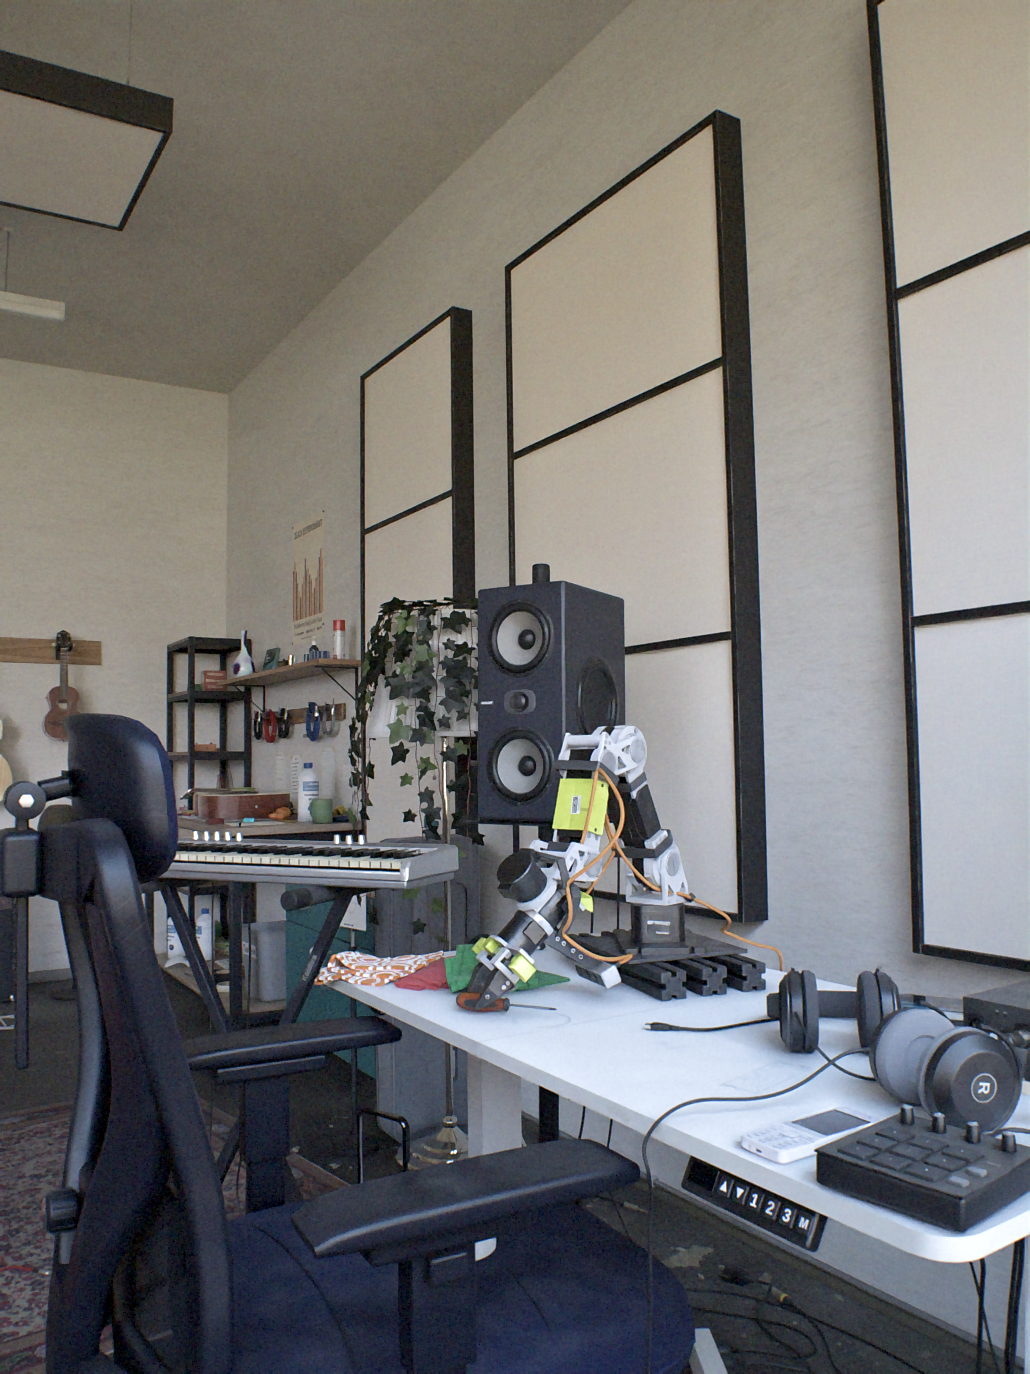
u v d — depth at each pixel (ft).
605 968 4.792
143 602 18.810
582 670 6.927
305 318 16.437
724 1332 6.615
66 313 16.010
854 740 7.173
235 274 14.875
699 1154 3.050
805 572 7.581
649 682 8.697
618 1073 3.710
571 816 4.974
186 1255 3.063
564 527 9.803
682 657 8.368
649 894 5.528
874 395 7.073
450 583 11.677
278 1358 3.327
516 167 11.110
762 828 7.833
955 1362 6.158
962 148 6.225
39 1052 13.264
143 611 18.801
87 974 3.930
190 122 11.172
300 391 16.533
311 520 15.966
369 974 5.277
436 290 12.627
